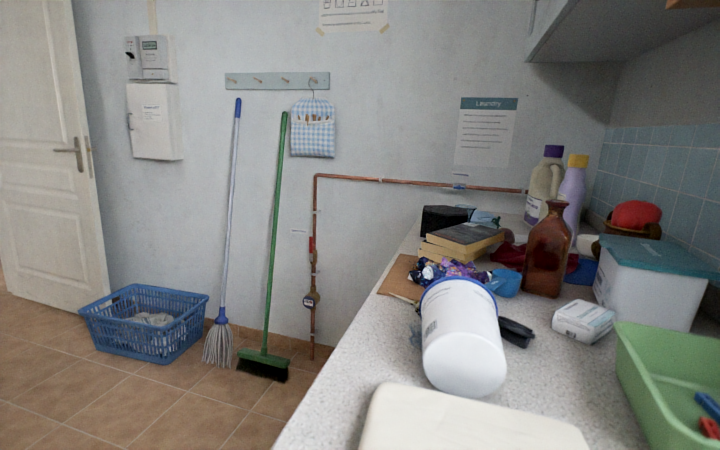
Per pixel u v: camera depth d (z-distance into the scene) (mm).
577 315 576
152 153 1898
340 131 1642
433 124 1507
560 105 1349
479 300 471
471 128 1462
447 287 499
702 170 749
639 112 1083
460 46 1410
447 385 428
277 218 1727
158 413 1537
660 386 461
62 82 1870
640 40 956
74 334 2077
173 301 2136
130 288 2166
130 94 1857
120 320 1783
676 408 423
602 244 651
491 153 1459
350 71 1567
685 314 560
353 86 1577
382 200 1652
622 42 982
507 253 912
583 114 1332
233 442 1411
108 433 1428
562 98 1342
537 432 348
